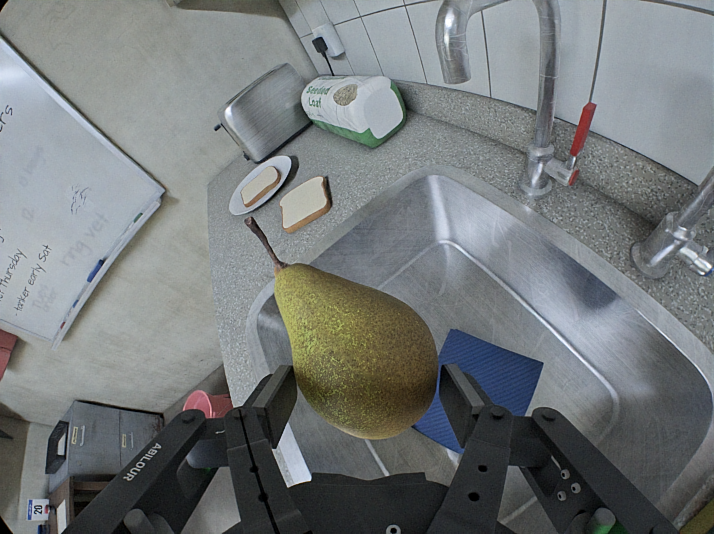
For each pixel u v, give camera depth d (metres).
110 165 0.579
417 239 0.471
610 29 0.119
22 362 0.647
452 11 0.095
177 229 0.865
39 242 0.526
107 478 0.846
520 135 0.304
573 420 0.254
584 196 0.249
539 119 0.205
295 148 0.628
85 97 0.428
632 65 0.125
